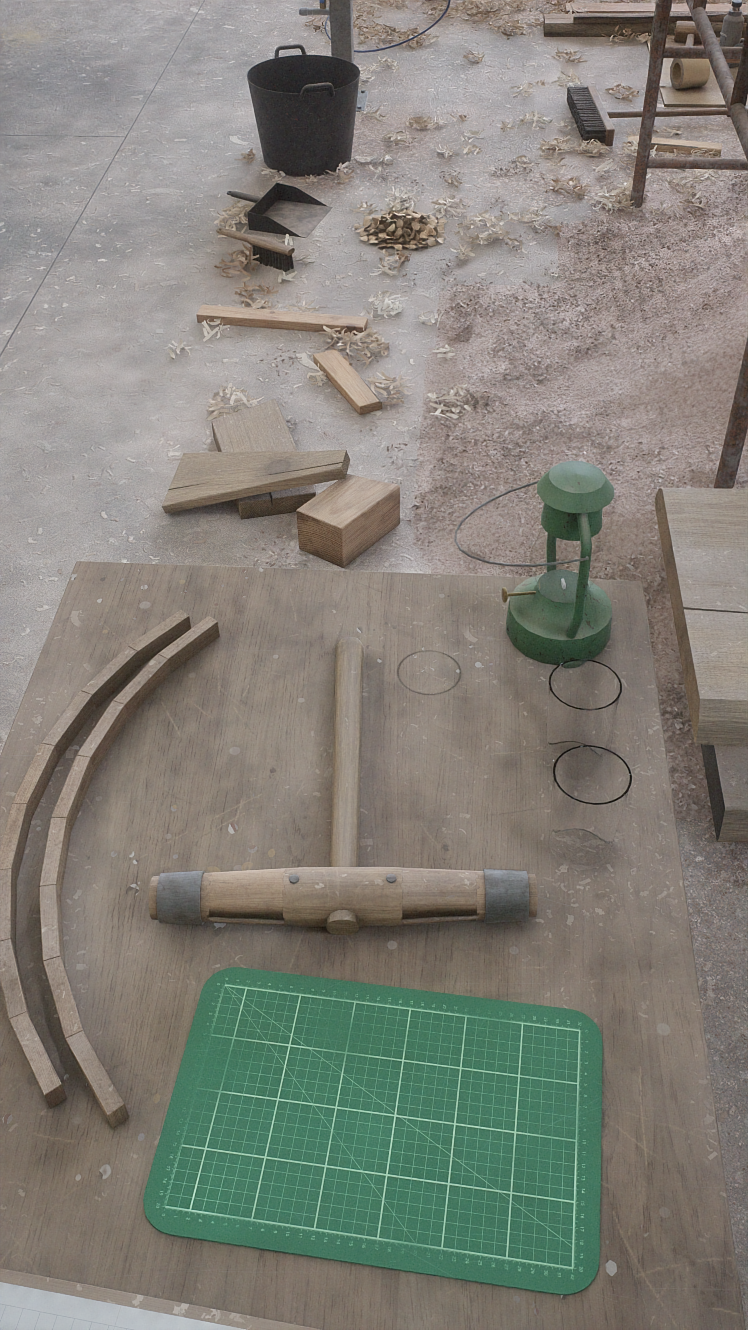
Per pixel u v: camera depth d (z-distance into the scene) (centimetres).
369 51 509.1
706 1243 92.9
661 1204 95.1
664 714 235.6
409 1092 101.7
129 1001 108.5
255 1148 98.4
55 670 139.5
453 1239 93.1
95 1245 93.3
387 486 274.5
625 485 269.2
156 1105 101.5
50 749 127.3
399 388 323.2
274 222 393.7
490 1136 98.9
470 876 111.9
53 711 134.8
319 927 113.9
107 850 120.8
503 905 110.6
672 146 439.3
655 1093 101.7
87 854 120.4
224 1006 107.8
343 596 148.3
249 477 280.6
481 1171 96.9
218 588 149.7
